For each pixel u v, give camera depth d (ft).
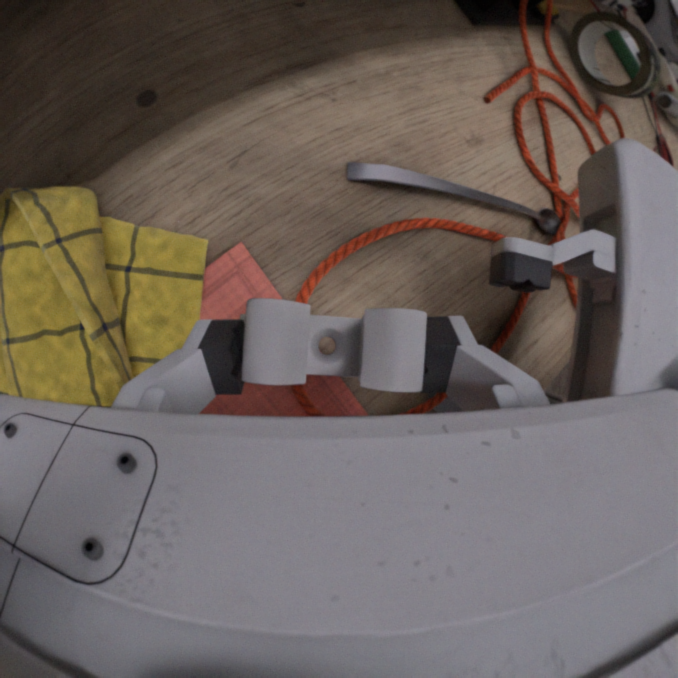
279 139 0.557
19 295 0.365
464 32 0.648
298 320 0.279
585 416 0.187
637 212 0.292
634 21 1.117
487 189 0.725
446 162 0.678
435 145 0.664
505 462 0.167
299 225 0.596
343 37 0.556
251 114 0.532
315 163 0.587
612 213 0.343
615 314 0.318
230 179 0.542
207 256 0.550
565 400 0.404
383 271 0.663
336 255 0.605
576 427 0.181
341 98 0.581
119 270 0.475
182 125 0.494
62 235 0.363
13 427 0.169
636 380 0.299
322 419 0.201
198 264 0.508
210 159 0.523
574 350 0.400
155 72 0.451
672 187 0.286
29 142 0.385
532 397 0.238
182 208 0.522
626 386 0.302
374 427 0.194
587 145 0.862
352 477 0.166
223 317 0.566
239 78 0.509
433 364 0.313
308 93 0.558
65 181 0.434
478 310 0.757
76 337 0.442
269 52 0.516
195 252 0.505
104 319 0.403
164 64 0.453
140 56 0.431
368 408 0.694
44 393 0.408
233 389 0.331
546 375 0.883
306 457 0.176
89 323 0.369
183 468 0.167
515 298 0.796
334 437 0.186
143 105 0.459
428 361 0.311
